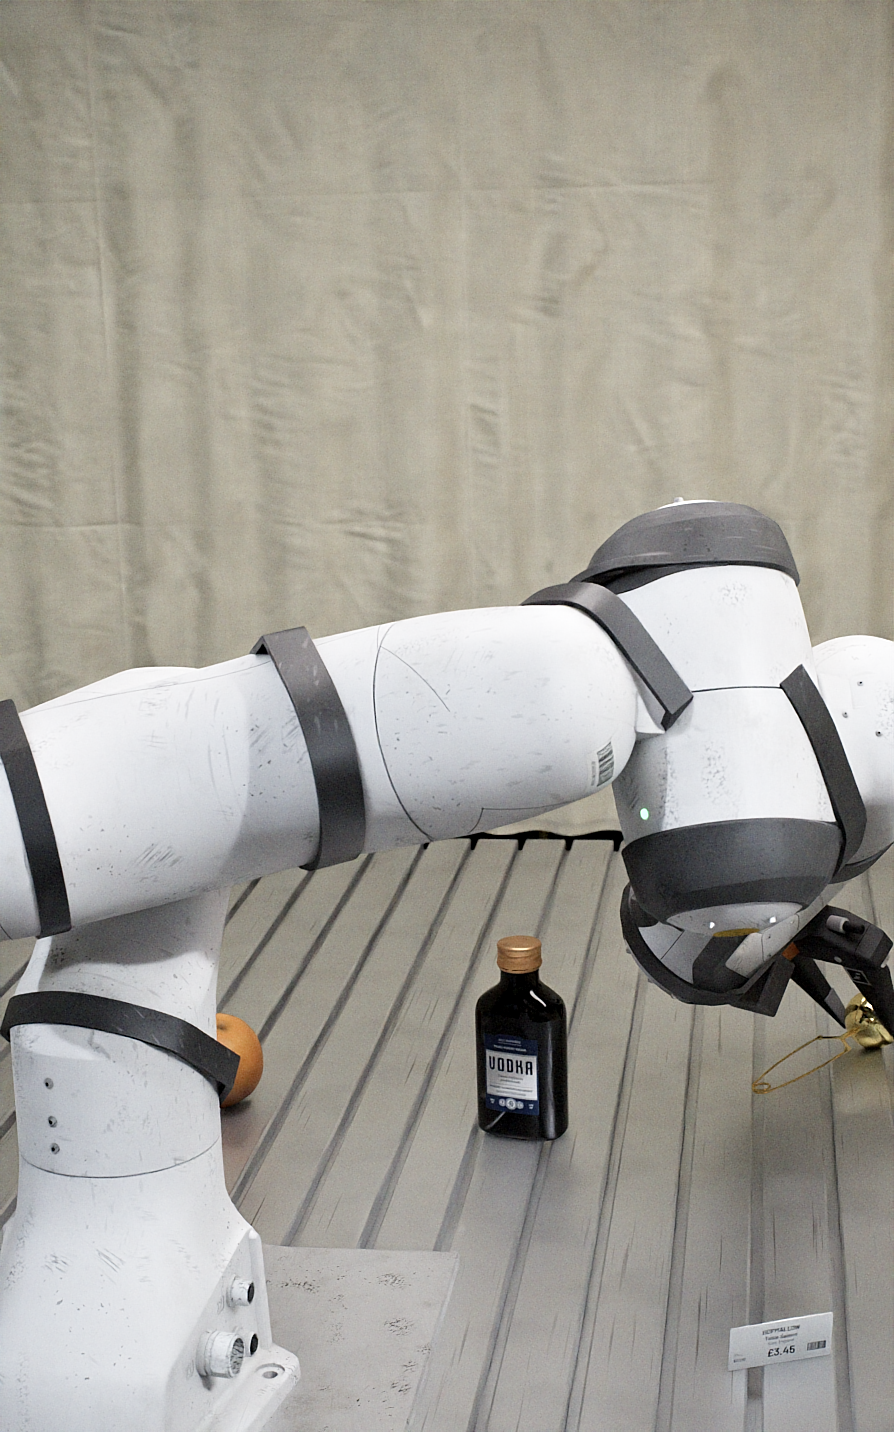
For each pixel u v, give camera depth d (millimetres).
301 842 1122
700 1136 1604
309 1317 1339
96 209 2300
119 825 1106
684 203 2204
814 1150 1575
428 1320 1331
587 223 2233
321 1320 1335
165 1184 1208
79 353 2327
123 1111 1192
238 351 2308
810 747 1117
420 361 2272
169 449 2338
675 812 1101
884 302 2202
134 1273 1187
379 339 2292
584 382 2267
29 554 2386
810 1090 1680
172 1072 1200
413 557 2317
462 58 2218
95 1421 1147
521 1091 1593
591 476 2292
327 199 2259
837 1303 1383
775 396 2244
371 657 1097
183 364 2321
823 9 2154
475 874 2240
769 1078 1705
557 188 2226
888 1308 1350
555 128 2214
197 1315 1194
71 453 2346
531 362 2279
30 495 2367
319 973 1966
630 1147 1589
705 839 1091
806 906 1128
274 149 2250
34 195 2295
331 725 1083
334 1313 1343
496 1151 1589
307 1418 1228
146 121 2263
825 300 2216
